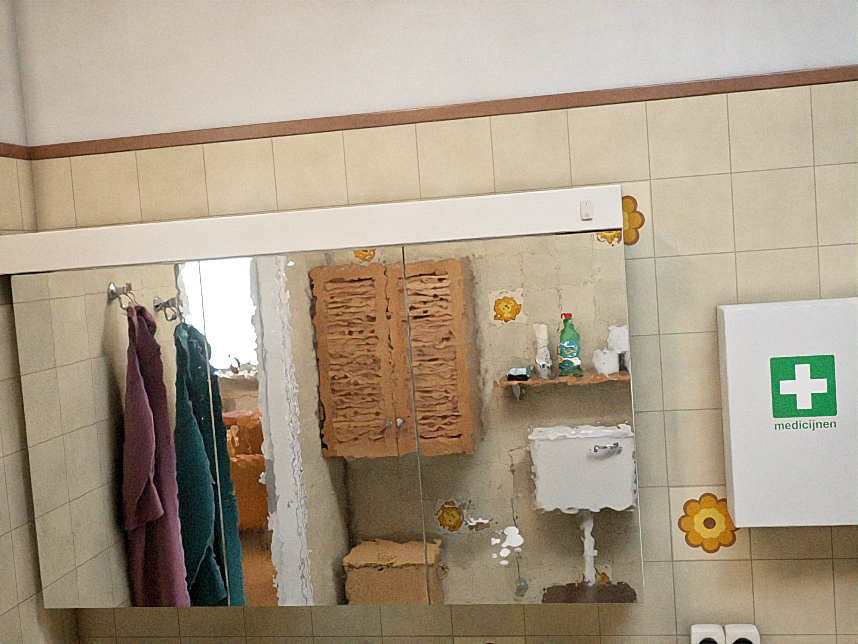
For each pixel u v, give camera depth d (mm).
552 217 1771
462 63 2005
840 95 1877
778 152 1905
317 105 2063
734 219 1928
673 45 1932
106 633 2232
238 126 2083
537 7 1971
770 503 1838
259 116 2087
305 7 2052
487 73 1998
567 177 1977
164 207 2128
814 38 1887
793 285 1919
